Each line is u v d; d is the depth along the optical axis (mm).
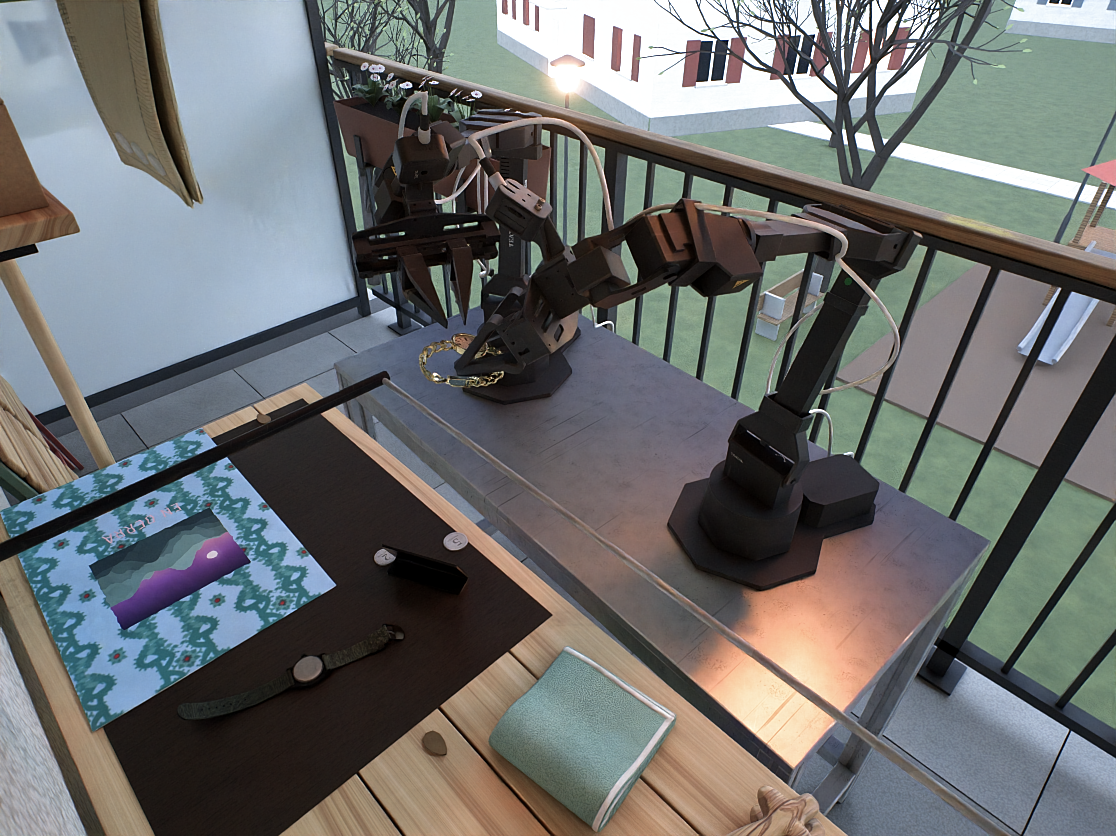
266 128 2370
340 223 2721
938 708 1593
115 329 2316
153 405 2472
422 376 1287
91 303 2232
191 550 901
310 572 874
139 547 904
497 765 689
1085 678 1406
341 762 689
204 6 2091
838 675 810
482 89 1958
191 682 755
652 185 1679
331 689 750
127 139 319
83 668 766
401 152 652
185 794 663
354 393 428
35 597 843
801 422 857
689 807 659
